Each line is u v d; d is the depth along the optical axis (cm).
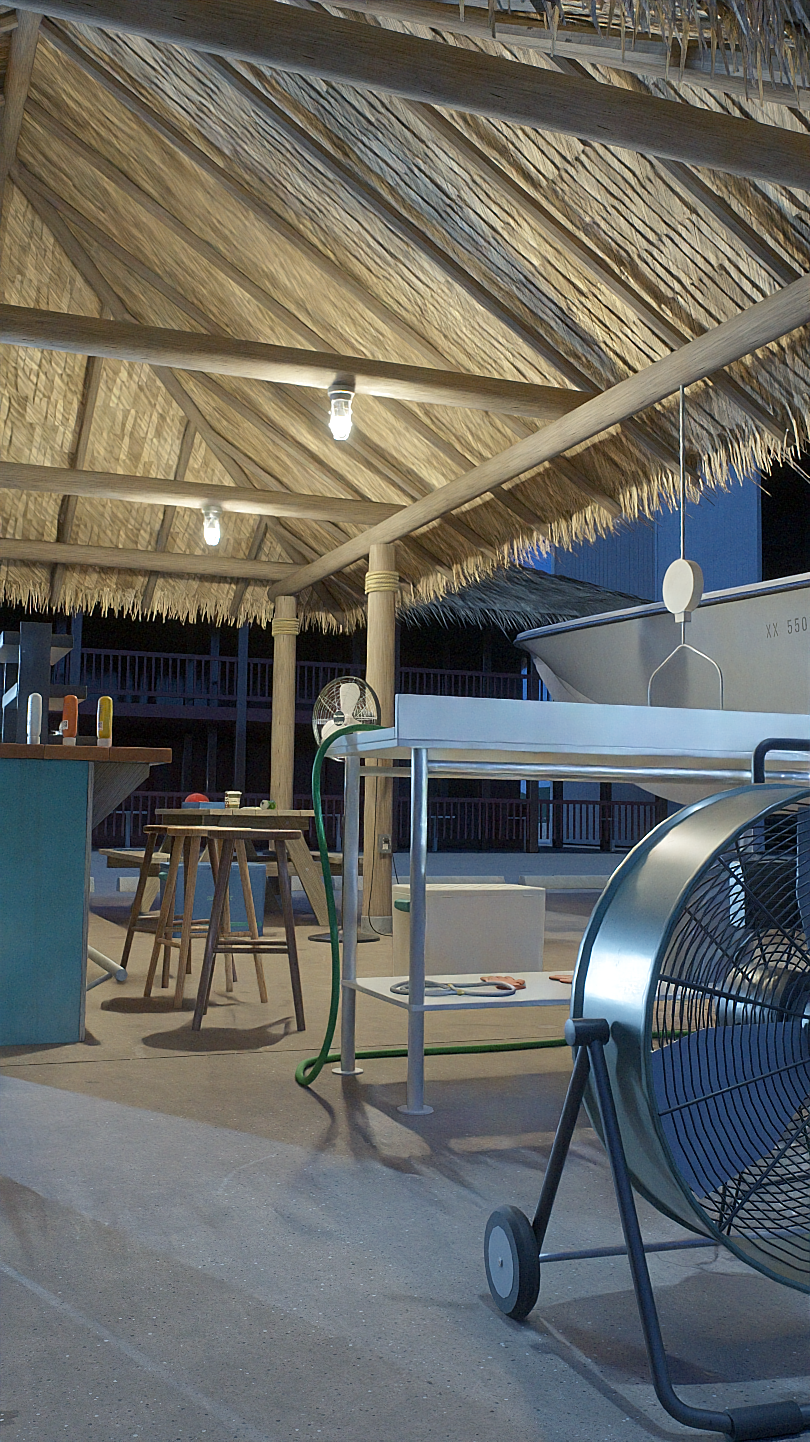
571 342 605.0
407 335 659.4
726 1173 164.1
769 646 783.0
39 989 400.7
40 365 859.5
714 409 588.8
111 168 682.5
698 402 593.2
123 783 428.6
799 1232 200.8
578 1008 181.7
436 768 323.4
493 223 561.9
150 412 907.8
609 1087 167.6
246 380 830.7
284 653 1011.0
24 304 818.8
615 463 676.4
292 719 1010.6
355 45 320.5
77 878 407.3
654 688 909.5
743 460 590.5
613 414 554.7
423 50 326.7
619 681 959.9
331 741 350.0
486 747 324.6
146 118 618.7
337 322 708.6
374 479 855.5
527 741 328.9
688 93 444.6
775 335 459.2
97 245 786.1
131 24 305.1
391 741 319.5
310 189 613.6
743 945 192.2
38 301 820.9
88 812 410.3
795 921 195.2
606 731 337.5
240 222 672.9
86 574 1023.7
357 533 947.6
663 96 452.3
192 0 305.4
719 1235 163.0
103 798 425.9
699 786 945.3
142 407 901.8
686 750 346.1
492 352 648.2
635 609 923.9
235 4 309.0
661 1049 162.8
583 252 531.5
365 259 637.6
